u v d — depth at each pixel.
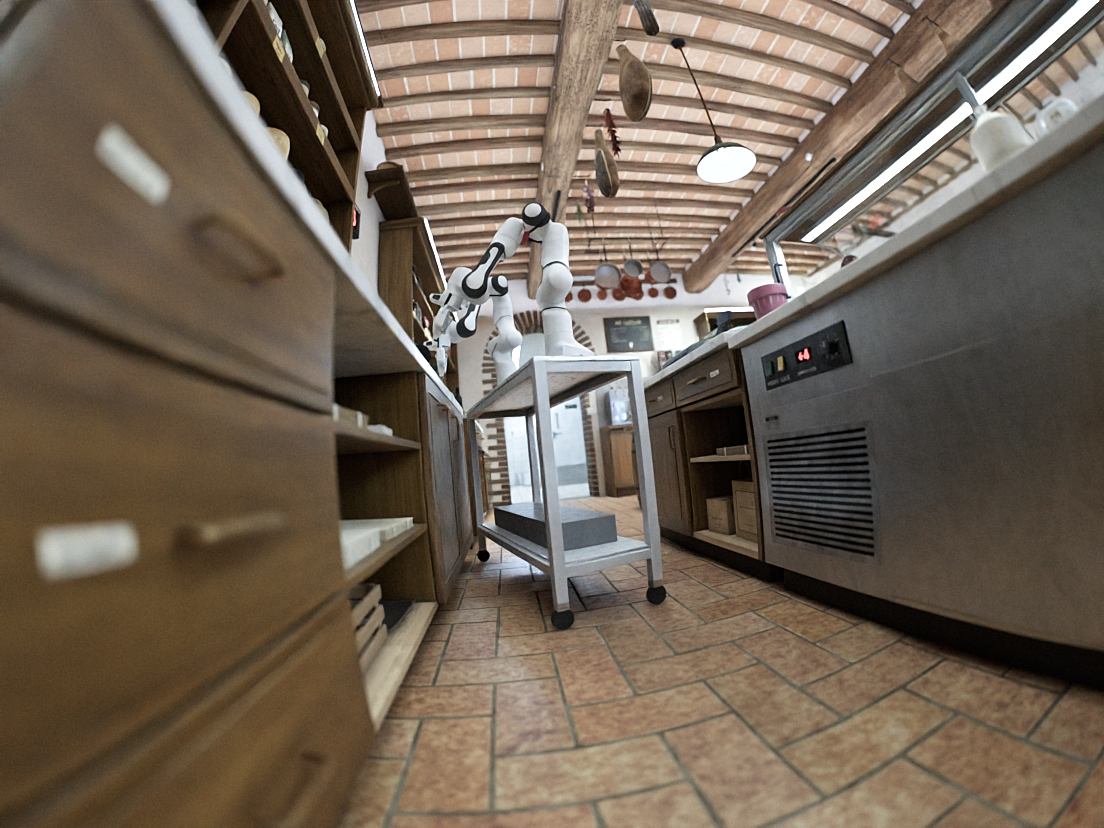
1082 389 0.311
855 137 2.640
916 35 1.557
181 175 0.235
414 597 1.241
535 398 1.356
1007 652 0.423
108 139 0.150
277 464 0.396
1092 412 0.292
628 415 5.858
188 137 0.234
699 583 1.518
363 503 1.275
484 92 2.640
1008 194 0.396
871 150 0.889
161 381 0.233
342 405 1.318
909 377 0.700
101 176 0.153
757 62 2.377
